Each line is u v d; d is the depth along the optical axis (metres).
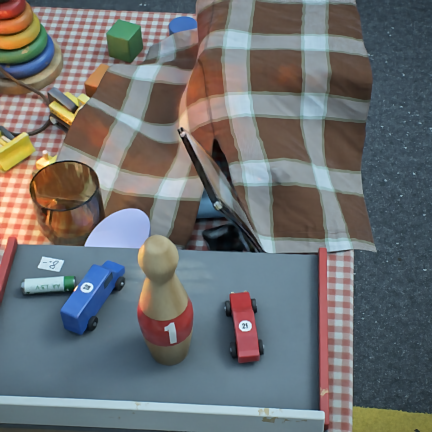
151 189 1.077
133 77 1.184
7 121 1.194
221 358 0.812
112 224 1.001
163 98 1.163
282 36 1.094
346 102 1.074
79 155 1.101
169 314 0.747
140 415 0.750
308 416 0.734
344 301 0.992
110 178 1.100
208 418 0.746
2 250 1.054
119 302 0.855
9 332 0.838
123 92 1.175
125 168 1.101
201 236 1.058
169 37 1.247
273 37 1.094
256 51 1.077
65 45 1.292
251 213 1.020
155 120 1.153
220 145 1.055
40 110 1.206
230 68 1.065
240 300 0.835
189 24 1.248
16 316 0.849
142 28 1.312
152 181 1.083
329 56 1.067
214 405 0.744
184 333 0.770
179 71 1.179
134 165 1.101
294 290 0.858
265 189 1.024
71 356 0.819
